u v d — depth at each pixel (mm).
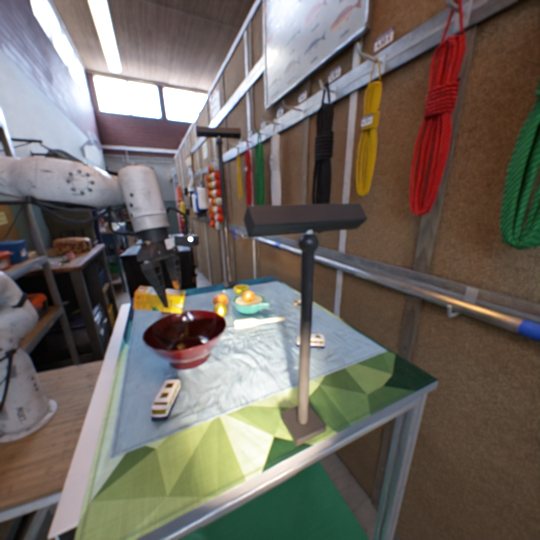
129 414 441
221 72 1859
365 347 630
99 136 7083
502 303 510
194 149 3237
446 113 521
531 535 536
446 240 602
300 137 1085
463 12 493
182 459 364
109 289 2519
